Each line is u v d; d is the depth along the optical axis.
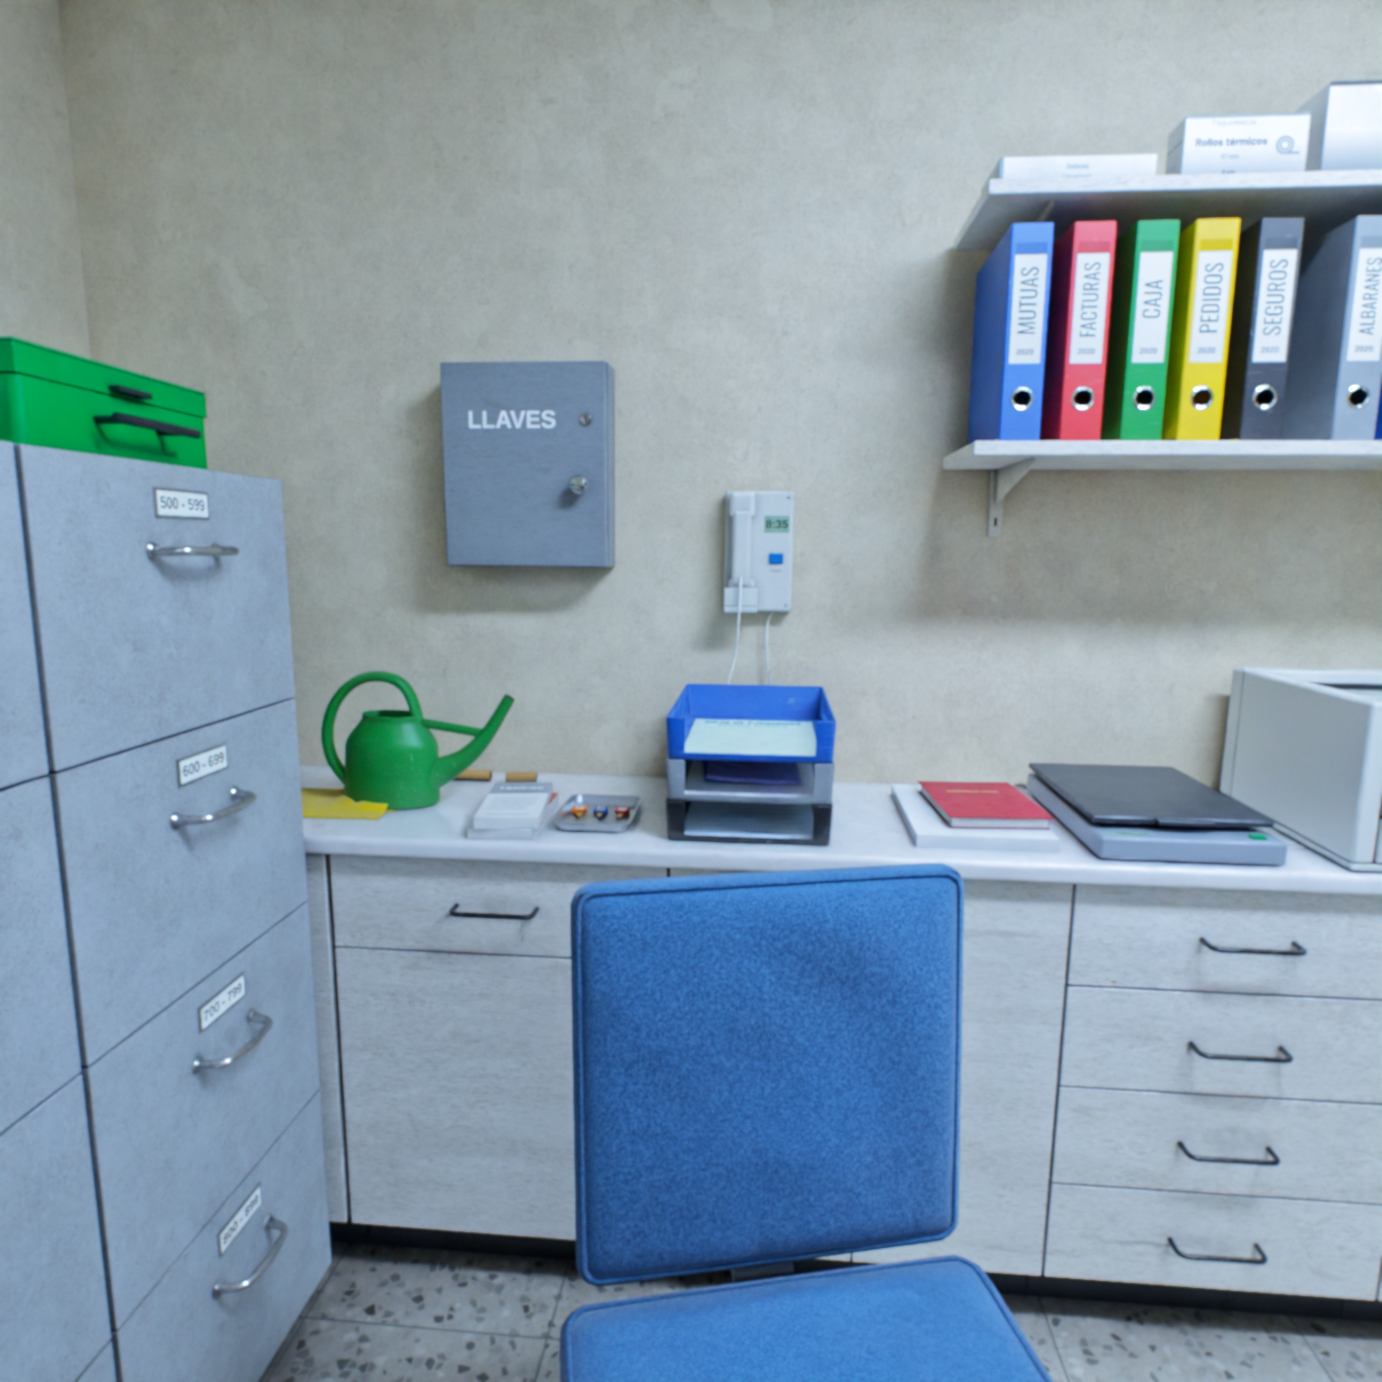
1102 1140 1.372
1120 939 1.319
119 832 0.977
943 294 1.582
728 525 1.649
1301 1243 1.370
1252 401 1.321
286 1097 1.336
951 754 1.711
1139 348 1.323
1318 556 1.596
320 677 1.799
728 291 1.614
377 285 1.667
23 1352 0.862
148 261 1.697
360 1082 1.470
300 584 1.772
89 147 1.673
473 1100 1.457
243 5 1.609
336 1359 1.374
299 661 1.797
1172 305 1.312
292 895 1.340
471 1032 1.438
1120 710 1.670
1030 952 1.334
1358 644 1.614
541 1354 1.386
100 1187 0.962
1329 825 1.311
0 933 0.827
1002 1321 0.916
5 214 1.537
